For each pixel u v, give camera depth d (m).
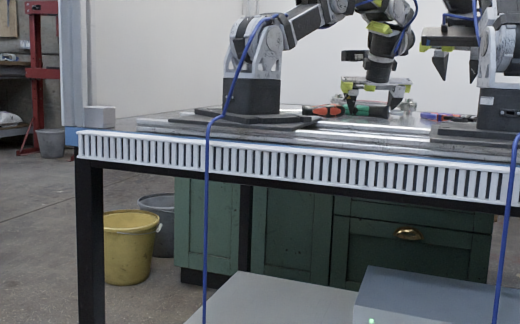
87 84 0.869
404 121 1.142
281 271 1.945
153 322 1.820
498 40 0.690
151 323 1.813
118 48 0.995
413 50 1.479
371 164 0.667
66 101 0.859
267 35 0.797
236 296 1.537
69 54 0.844
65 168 4.420
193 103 1.327
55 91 5.387
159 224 2.200
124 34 1.010
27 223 2.884
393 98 1.166
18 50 5.471
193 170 0.759
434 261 1.753
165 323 1.816
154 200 2.591
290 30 0.835
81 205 0.893
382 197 0.708
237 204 1.964
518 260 2.567
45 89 5.427
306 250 1.906
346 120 1.117
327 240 1.864
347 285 1.864
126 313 1.879
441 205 0.682
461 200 0.634
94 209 0.895
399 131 0.837
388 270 1.376
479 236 1.684
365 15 1.090
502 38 0.677
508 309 1.170
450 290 1.262
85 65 0.847
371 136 0.704
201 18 1.327
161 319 1.844
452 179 0.635
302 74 1.604
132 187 3.815
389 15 1.056
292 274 1.931
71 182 3.910
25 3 4.885
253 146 0.729
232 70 0.852
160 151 0.775
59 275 2.195
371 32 1.107
